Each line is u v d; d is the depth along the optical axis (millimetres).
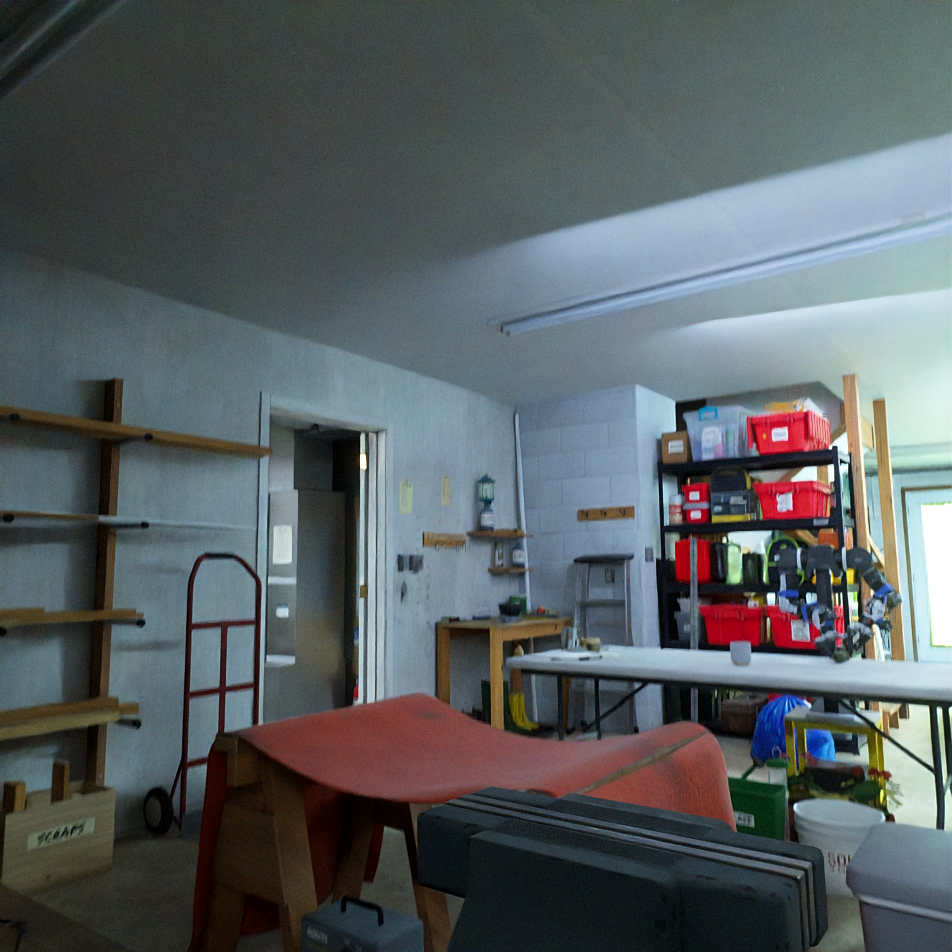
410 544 5051
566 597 5777
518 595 5786
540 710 5820
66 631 3248
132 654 3472
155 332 3694
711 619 5266
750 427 5262
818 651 4904
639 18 1899
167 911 2609
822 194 2796
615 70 2094
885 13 1890
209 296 3751
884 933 1410
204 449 3656
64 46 1852
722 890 237
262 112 2268
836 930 2422
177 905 2656
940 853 1522
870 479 9867
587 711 5589
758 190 2762
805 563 3574
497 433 5975
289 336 4365
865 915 1435
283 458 5948
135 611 3305
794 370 5247
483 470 5784
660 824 293
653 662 3286
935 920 1364
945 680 2665
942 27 1941
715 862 255
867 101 2244
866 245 3048
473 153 2500
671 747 1778
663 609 5533
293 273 3476
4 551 3080
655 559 5635
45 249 3196
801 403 5354
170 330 3760
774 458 5176
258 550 4059
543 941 255
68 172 2592
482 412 5835
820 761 3548
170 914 2586
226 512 3933
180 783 3608
